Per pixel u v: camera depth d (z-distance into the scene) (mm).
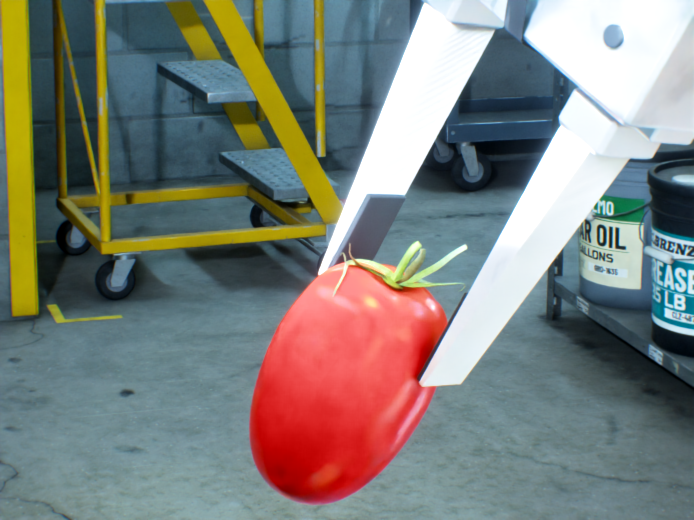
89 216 5375
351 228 612
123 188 6189
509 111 6510
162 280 5161
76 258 5370
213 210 5914
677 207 4155
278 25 6284
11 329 4734
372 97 6434
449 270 5273
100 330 4730
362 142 6460
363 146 6464
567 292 4737
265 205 5393
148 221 5777
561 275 4848
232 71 5244
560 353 4577
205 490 3741
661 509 3663
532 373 4433
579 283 4780
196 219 5804
